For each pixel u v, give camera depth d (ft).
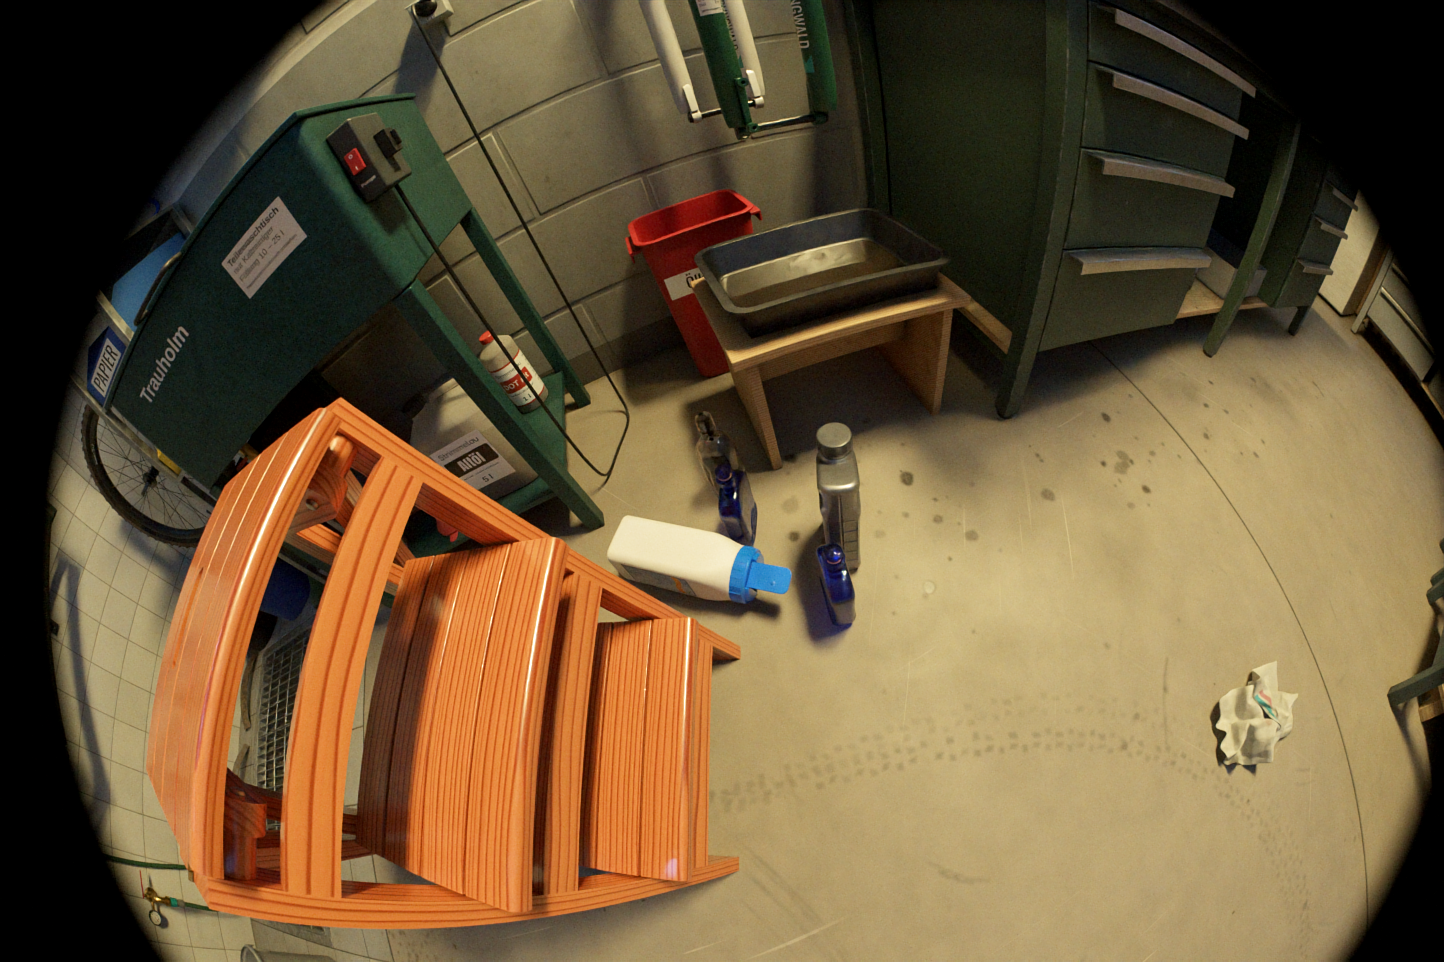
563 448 2.867
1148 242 1.569
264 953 1.165
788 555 2.655
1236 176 1.605
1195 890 1.244
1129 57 0.607
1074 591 2.184
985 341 2.575
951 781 1.926
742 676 2.387
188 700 0.391
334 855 0.555
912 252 2.131
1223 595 1.891
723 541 2.401
